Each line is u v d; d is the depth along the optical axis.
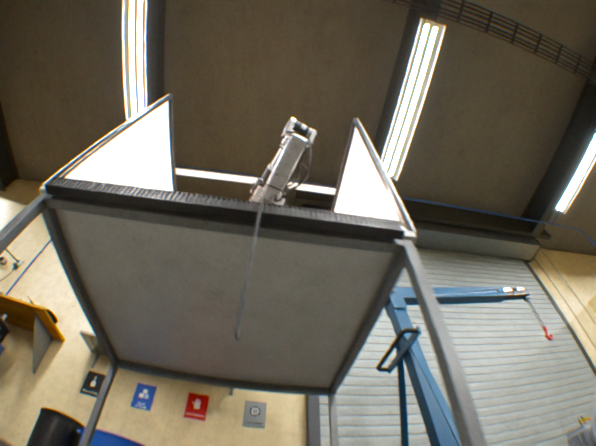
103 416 1.624
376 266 0.853
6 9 2.249
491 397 2.068
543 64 2.704
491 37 2.611
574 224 3.996
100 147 0.973
